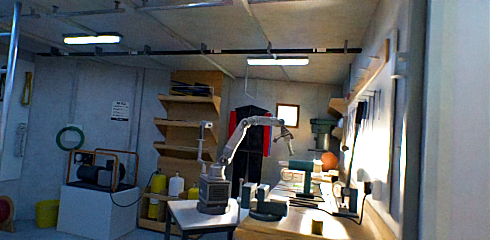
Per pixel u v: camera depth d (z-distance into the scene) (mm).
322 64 2778
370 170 1310
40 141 3236
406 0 950
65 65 3340
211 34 2159
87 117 3396
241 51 2285
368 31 1757
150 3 1685
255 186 1207
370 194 1114
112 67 3502
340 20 1718
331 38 2039
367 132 1460
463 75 716
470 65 713
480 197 686
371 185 1083
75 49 2932
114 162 2880
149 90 3604
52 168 3264
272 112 3725
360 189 1695
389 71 1051
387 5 1245
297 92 3736
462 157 702
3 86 2925
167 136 3572
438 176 688
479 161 692
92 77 3427
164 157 3425
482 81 703
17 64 3042
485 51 707
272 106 3730
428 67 714
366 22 1716
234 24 1921
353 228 1085
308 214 1236
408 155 734
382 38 1311
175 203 1896
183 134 3507
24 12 2000
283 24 1854
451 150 685
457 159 705
